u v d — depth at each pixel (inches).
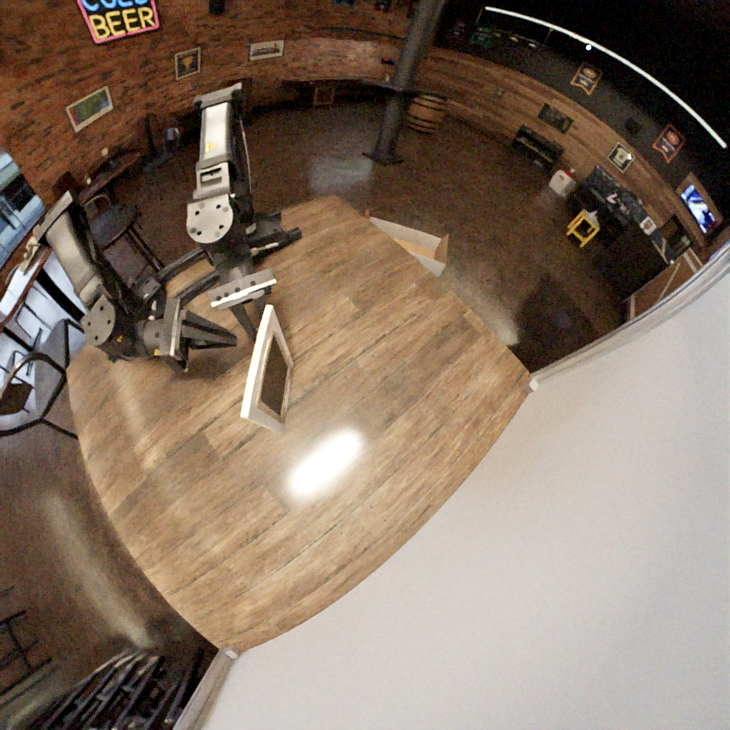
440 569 11.30
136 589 23.52
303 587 14.14
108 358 15.61
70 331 41.05
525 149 164.50
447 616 7.48
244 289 12.34
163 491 14.36
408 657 5.85
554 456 12.49
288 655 8.53
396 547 16.63
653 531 3.38
